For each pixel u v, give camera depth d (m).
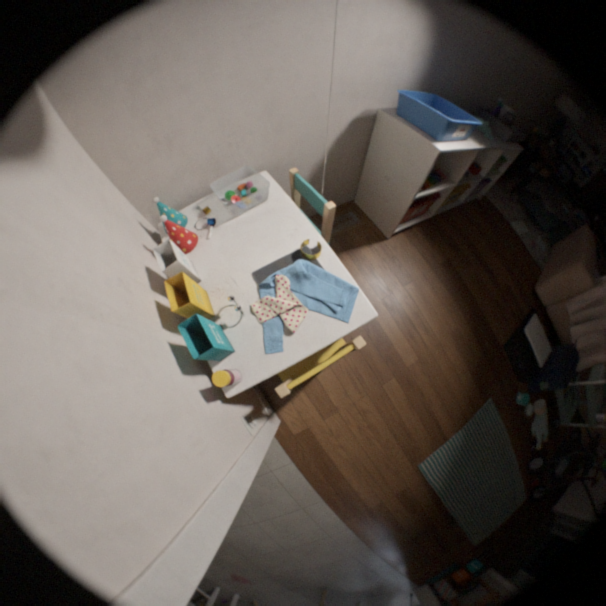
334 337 0.588
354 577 0.642
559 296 0.896
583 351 0.742
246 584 0.597
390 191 0.960
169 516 0.156
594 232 1.449
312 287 0.613
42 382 0.110
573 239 0.848
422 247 1.227
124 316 0.343
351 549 0.746
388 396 1.013
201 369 0.576
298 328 0.594
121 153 0.374
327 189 1.104
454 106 0.513
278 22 0.173
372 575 0.640
